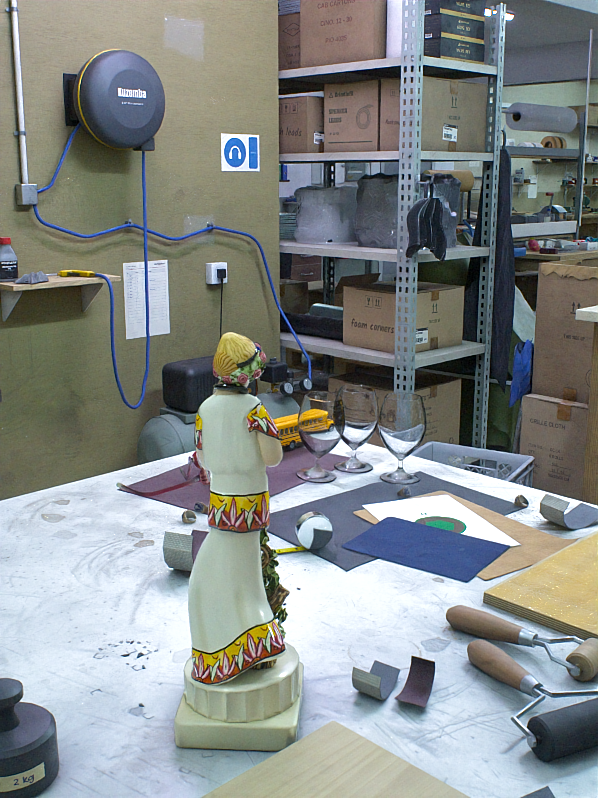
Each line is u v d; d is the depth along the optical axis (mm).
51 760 787
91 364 3492
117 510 1444
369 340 3973
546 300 3155
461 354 3957
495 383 4378
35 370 3329
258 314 4052
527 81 9736
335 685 947
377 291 3891
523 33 8766
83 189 3343
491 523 1384
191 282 3762
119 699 921
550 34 8818
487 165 3991
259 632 832
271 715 845
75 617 1093
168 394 3535
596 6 5644
